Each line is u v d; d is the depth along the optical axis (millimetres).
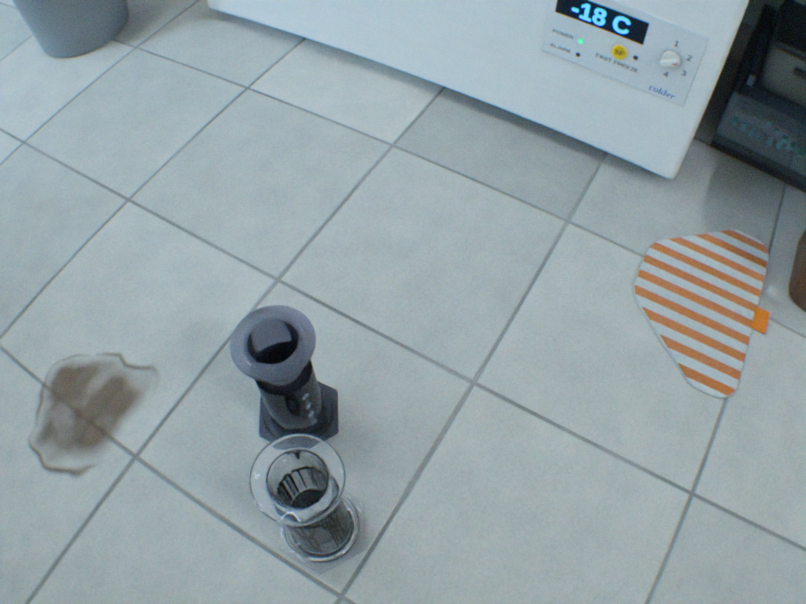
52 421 773
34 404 786
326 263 910
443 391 808
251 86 1117
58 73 1161
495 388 810
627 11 777
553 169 1011
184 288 886
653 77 832
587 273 905
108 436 766
